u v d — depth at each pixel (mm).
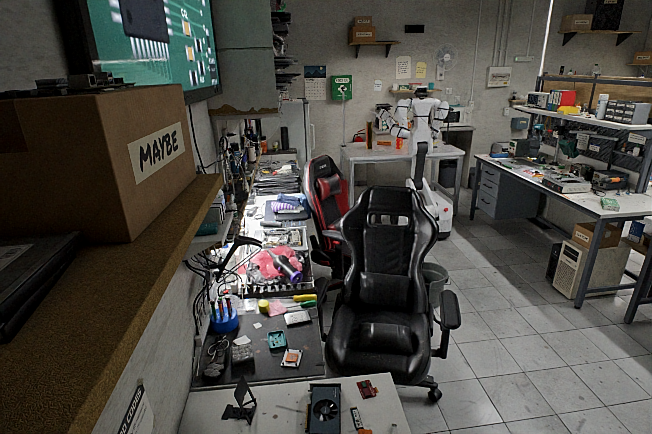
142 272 323
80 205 360
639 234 2928
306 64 4927
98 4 667
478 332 2493
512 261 3371
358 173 5590
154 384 920
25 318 258
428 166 5133
